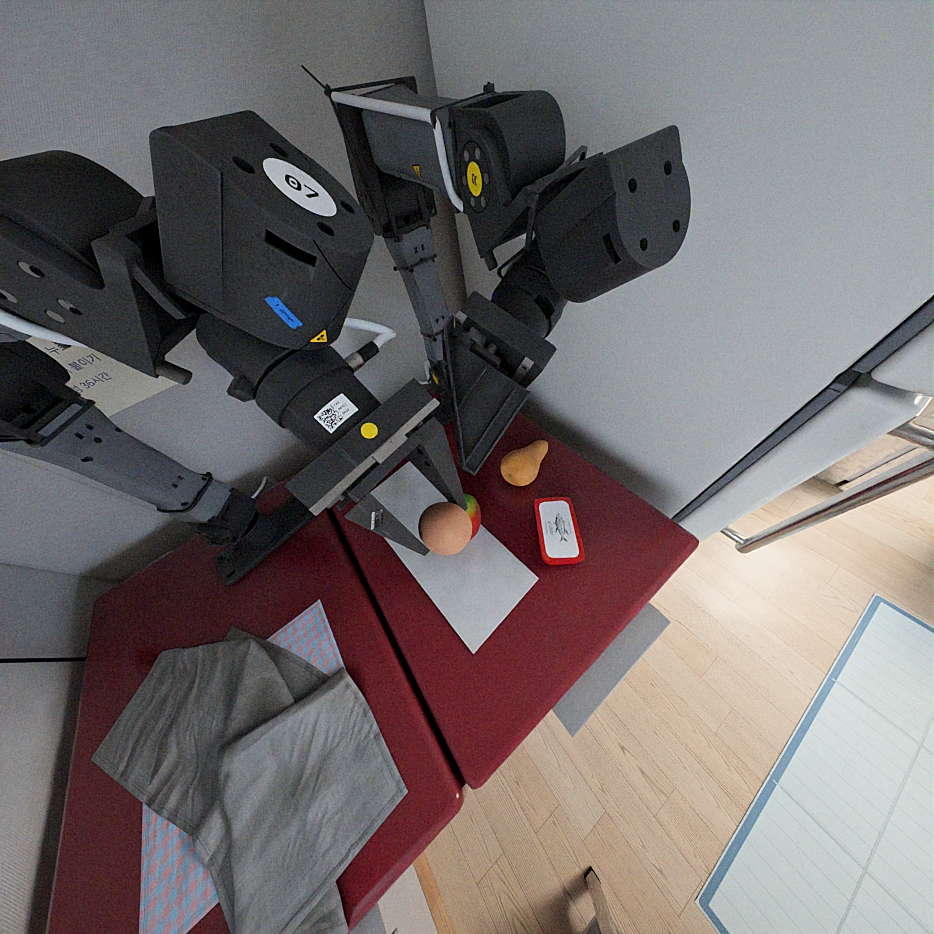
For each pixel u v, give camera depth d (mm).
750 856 797
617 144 300
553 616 386
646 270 163
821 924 724
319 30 364
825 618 1060
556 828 886
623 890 803
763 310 285
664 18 231
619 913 783
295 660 408
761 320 290
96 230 116
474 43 351
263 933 272
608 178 141
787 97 209
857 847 777
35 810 375
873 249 217
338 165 449
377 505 167
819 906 738
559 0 272
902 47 170
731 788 873
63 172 115
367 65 406
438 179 244
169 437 533
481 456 194
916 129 180
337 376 167
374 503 164
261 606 465
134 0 289
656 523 433
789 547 1210
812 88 199
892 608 1042
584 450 664
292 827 309
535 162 186
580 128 317
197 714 386
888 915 715
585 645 362
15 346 232
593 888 770
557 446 546
